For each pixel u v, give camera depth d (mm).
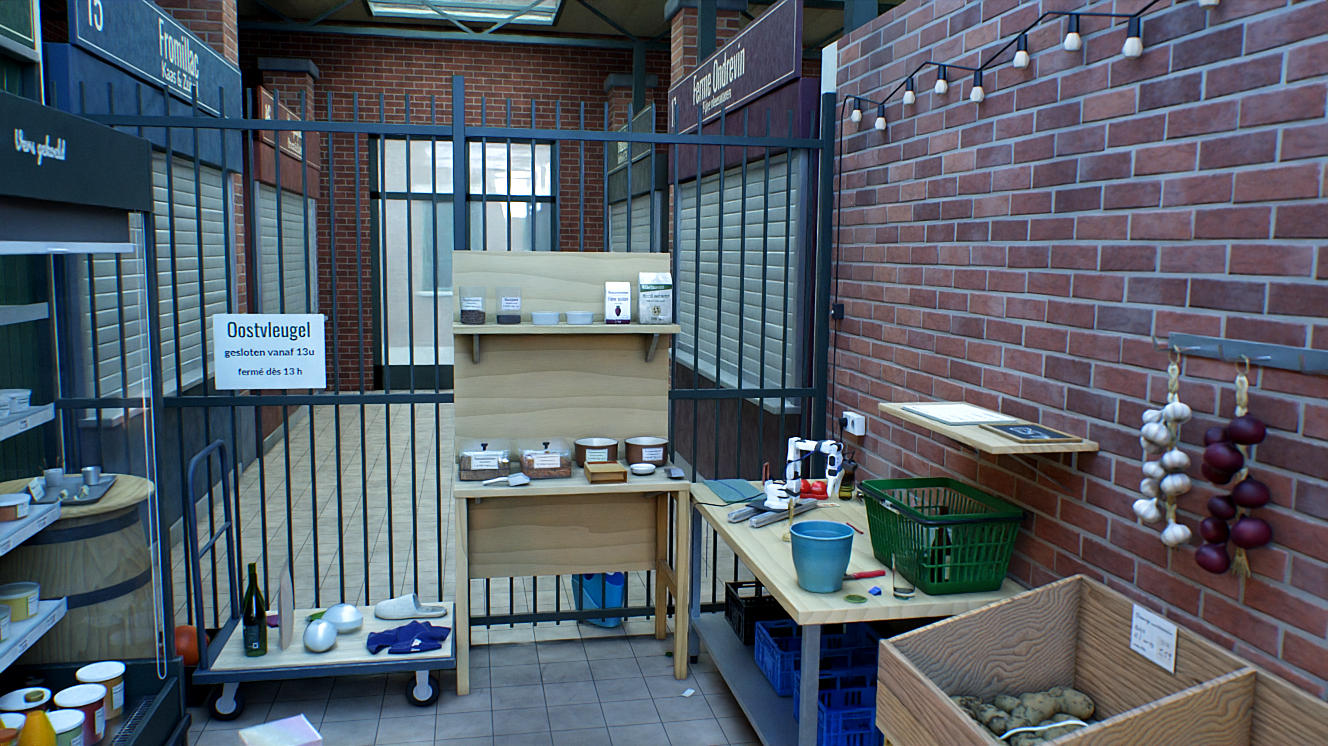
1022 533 2920
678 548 3942
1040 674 2580
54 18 8886
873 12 4298
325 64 11459
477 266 4126
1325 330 1869
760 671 3614
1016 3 2915
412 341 4149
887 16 3812
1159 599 2337
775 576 2949
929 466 3515
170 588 2936
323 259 11707
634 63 9930
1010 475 2980
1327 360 1857
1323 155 1868
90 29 4257
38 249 2157
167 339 5614
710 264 6786
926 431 3529
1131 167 2420
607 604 4537
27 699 2309
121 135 2559
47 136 2104
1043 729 2328
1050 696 2442
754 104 5440
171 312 5718
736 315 6159
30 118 2023
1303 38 1908
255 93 11350
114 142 2508
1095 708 2515
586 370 4266
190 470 3476
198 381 5750
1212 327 2158
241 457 7429
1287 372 1957
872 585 2880
